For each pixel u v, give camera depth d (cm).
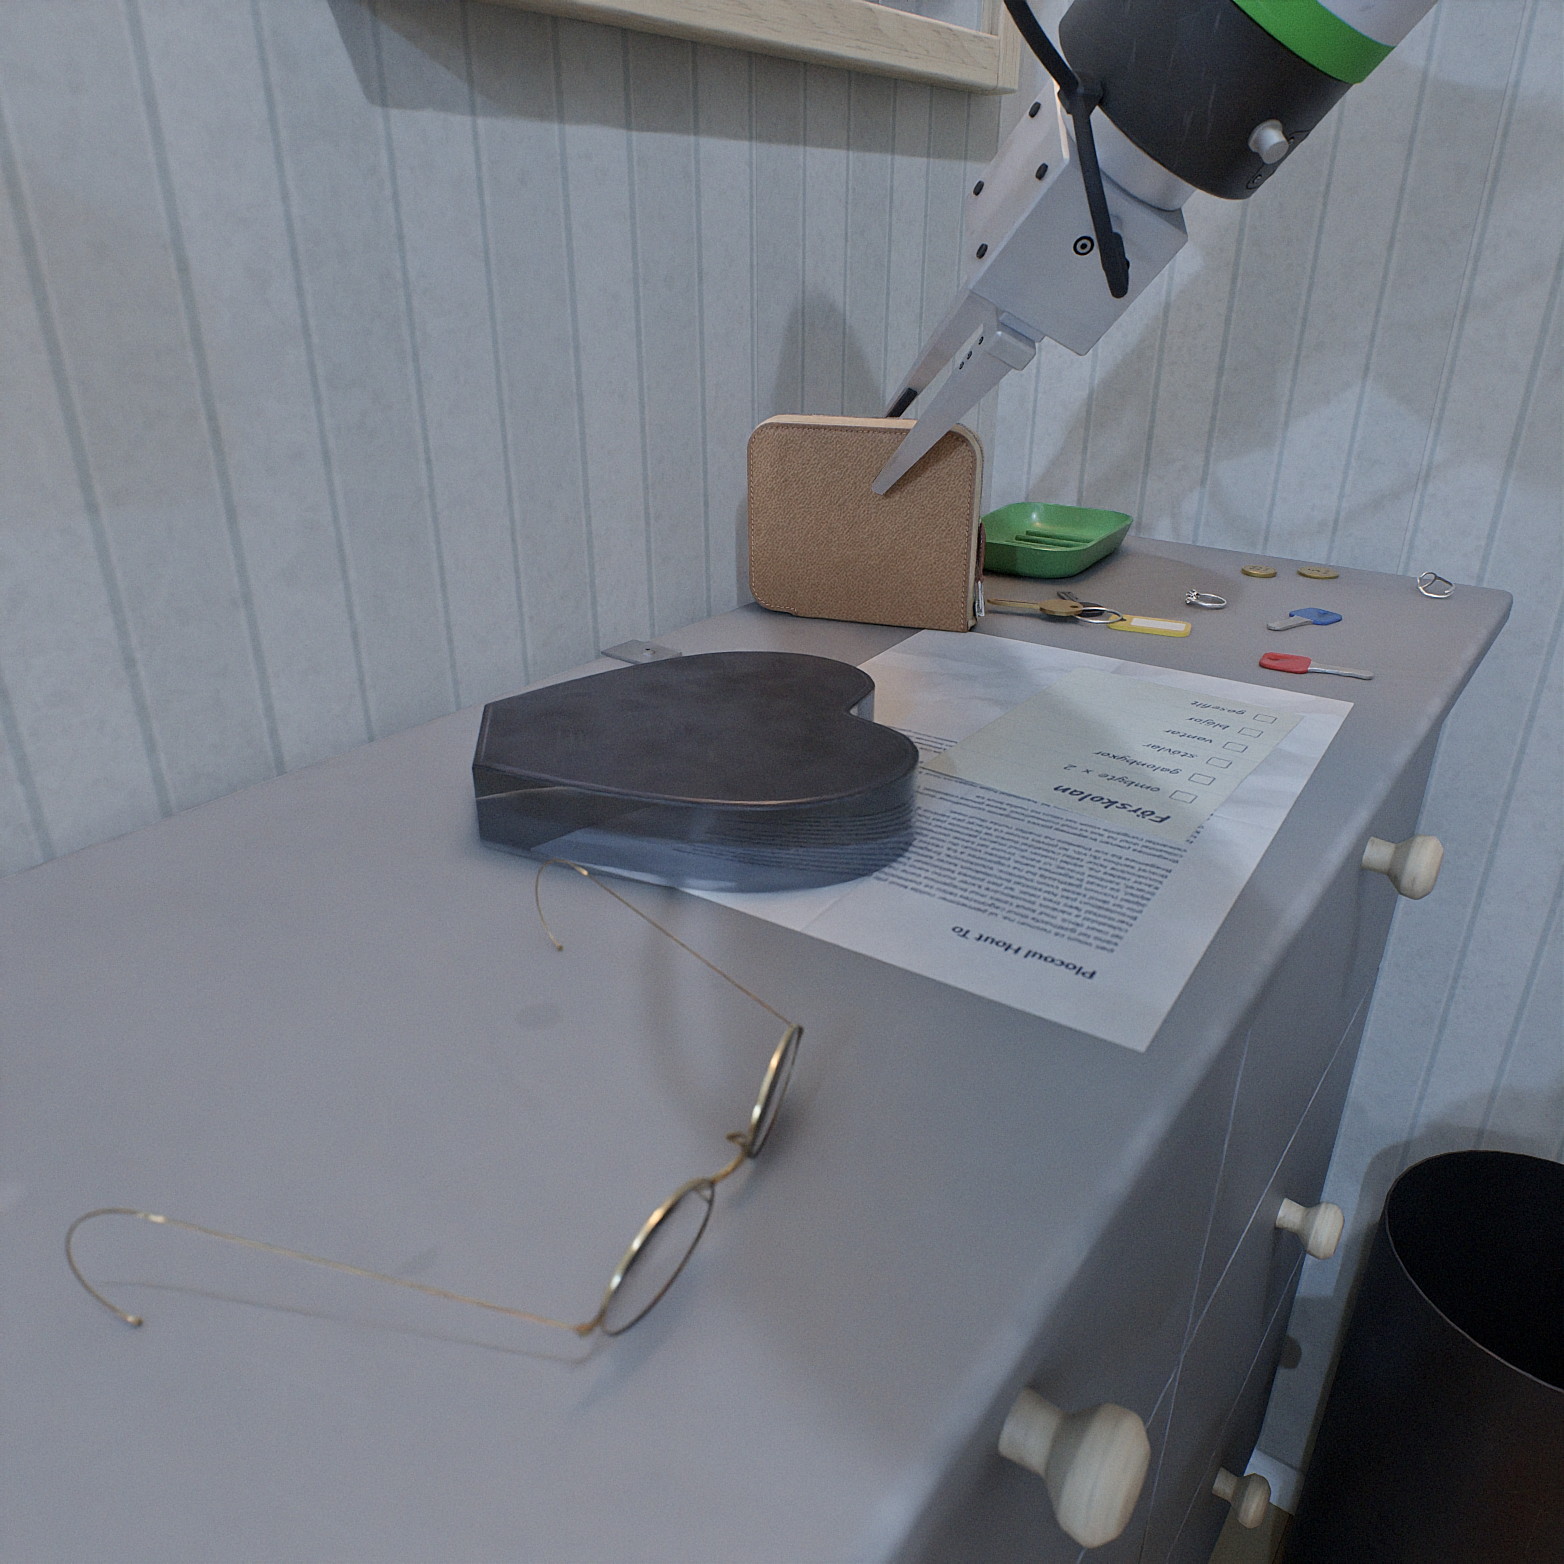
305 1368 21.8
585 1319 22.8
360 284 44.4
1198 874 38.6
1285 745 48.3
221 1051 30.2
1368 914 67.9
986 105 75.9
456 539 51.0
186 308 39.6
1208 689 54.3
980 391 53.0
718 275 60.0
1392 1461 72.7
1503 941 78.9
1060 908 36.6
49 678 39.1
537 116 48.9
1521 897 77.3
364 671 48.9
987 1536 32.2
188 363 40.1
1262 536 79.4
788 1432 20.6
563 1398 21.2
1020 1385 22.9
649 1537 19.0
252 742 45.7
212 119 38.8
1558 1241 80.3
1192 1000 32.3
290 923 35.7
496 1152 26.9
